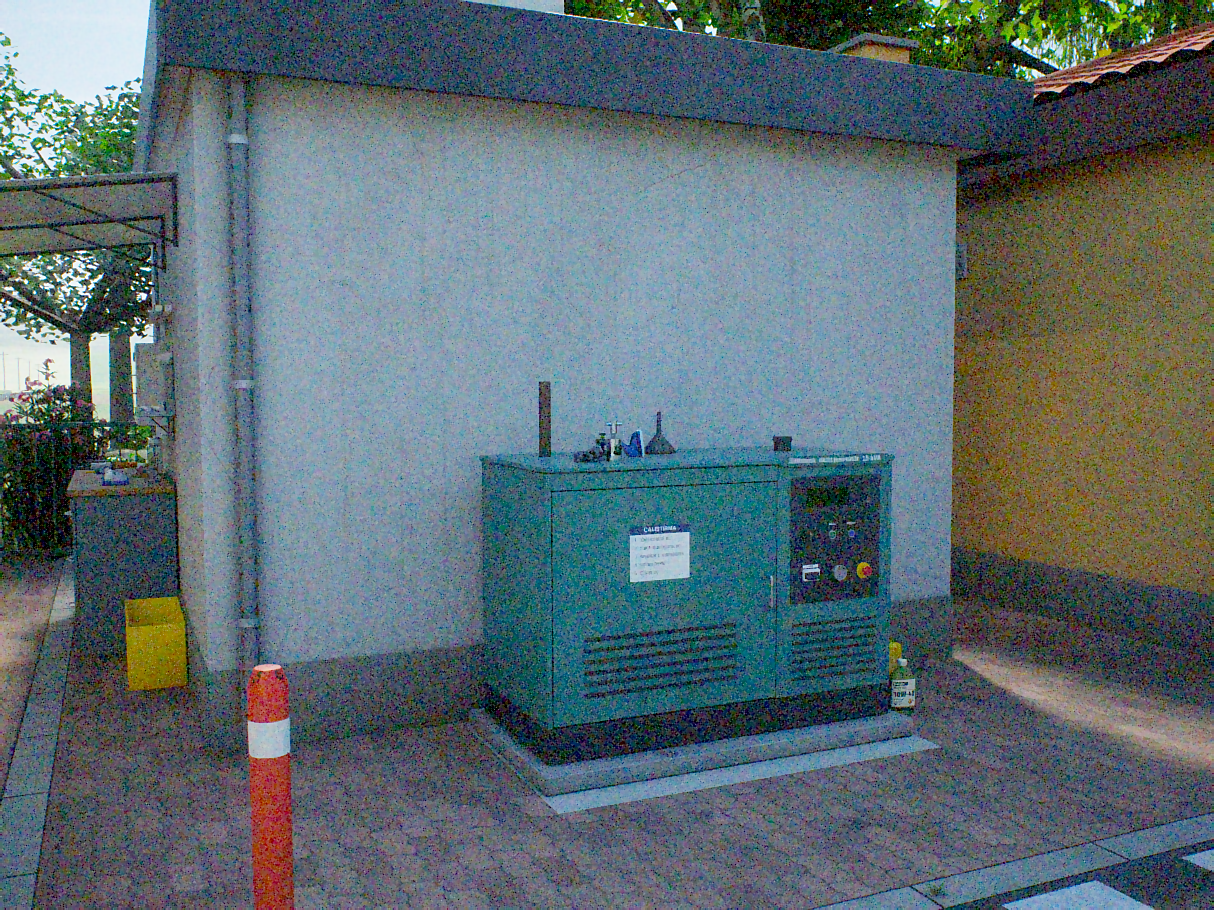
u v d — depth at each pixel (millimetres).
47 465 8920
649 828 3508
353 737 4425
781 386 5180
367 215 4356
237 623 4177
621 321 4828
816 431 5274
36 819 3582
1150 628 5948
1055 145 6233
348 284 4342
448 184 4481
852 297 5314
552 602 3851
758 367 5123
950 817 3580
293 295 4259
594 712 3938
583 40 4490
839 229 5261
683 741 4095
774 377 5161
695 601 4079
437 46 4249
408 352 4454
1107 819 3550
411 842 3406
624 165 4791
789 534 4232
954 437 7322
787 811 3642
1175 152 5731
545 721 3887
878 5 15114
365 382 4391
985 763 4087
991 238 6958
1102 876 3139
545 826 3527
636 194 4822
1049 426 6572
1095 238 6220
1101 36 16521
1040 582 6656
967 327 7179
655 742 4047
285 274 4243
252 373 4136
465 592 4610
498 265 4586
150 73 4385
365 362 4387
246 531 4144
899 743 4322
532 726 4012
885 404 5429
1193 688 5060
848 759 4142
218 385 4167
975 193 7073
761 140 5061
